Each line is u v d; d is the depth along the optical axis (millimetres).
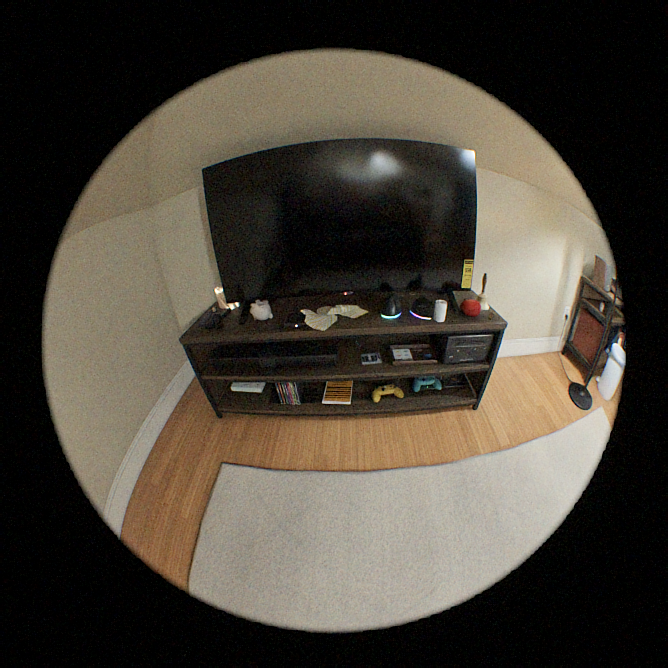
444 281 959
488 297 1236
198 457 988
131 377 953
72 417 485
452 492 758
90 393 643
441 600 342
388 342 1179
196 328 1004
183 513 709
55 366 420
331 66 380
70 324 536
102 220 633
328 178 765
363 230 871
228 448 1047
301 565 570
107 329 793
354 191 790
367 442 1050
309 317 905
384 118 656
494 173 843
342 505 788
